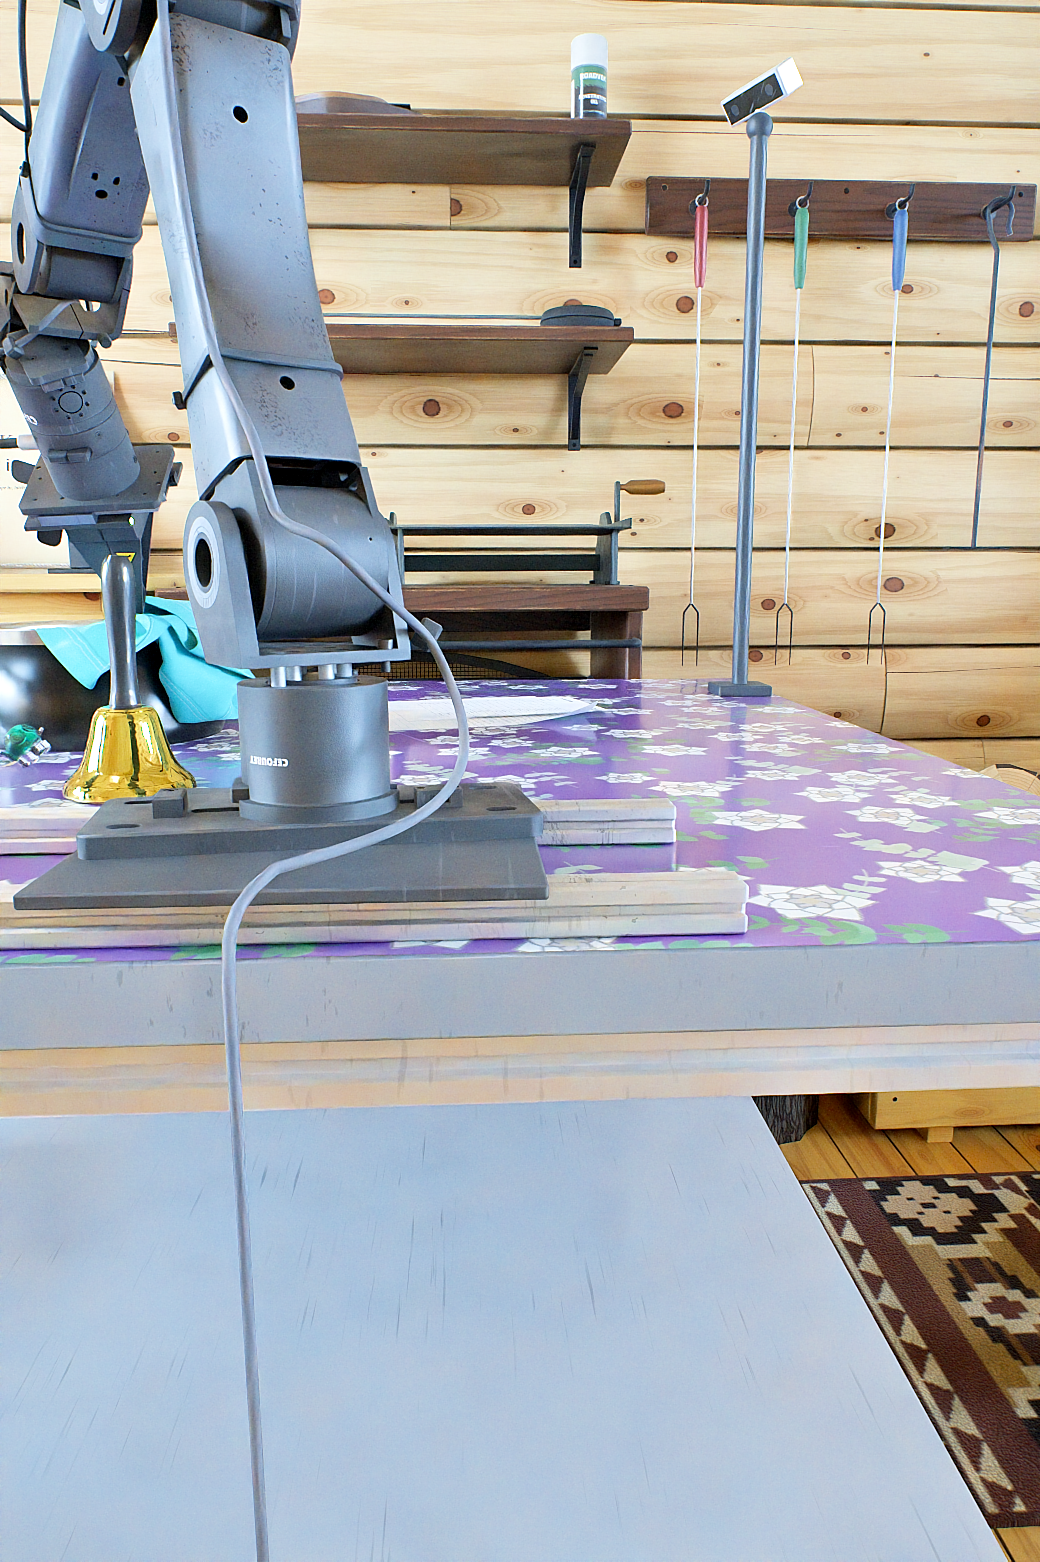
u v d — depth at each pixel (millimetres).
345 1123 1244
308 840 434
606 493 1907
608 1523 719
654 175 1808
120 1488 748
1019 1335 1208
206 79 448
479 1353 876
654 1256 1000
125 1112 406
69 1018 387
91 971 384
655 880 414
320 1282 965
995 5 1812
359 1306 933
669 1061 422
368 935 400
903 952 400
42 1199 1094
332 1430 798
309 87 1760
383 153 1649
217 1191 1107
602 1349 880
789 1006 402
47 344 716
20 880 485
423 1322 913
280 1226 1048
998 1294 1277
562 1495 741
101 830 425
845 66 1796
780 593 1962
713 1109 1273
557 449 1909
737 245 1851
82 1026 388
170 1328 906
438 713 1052
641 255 1839
